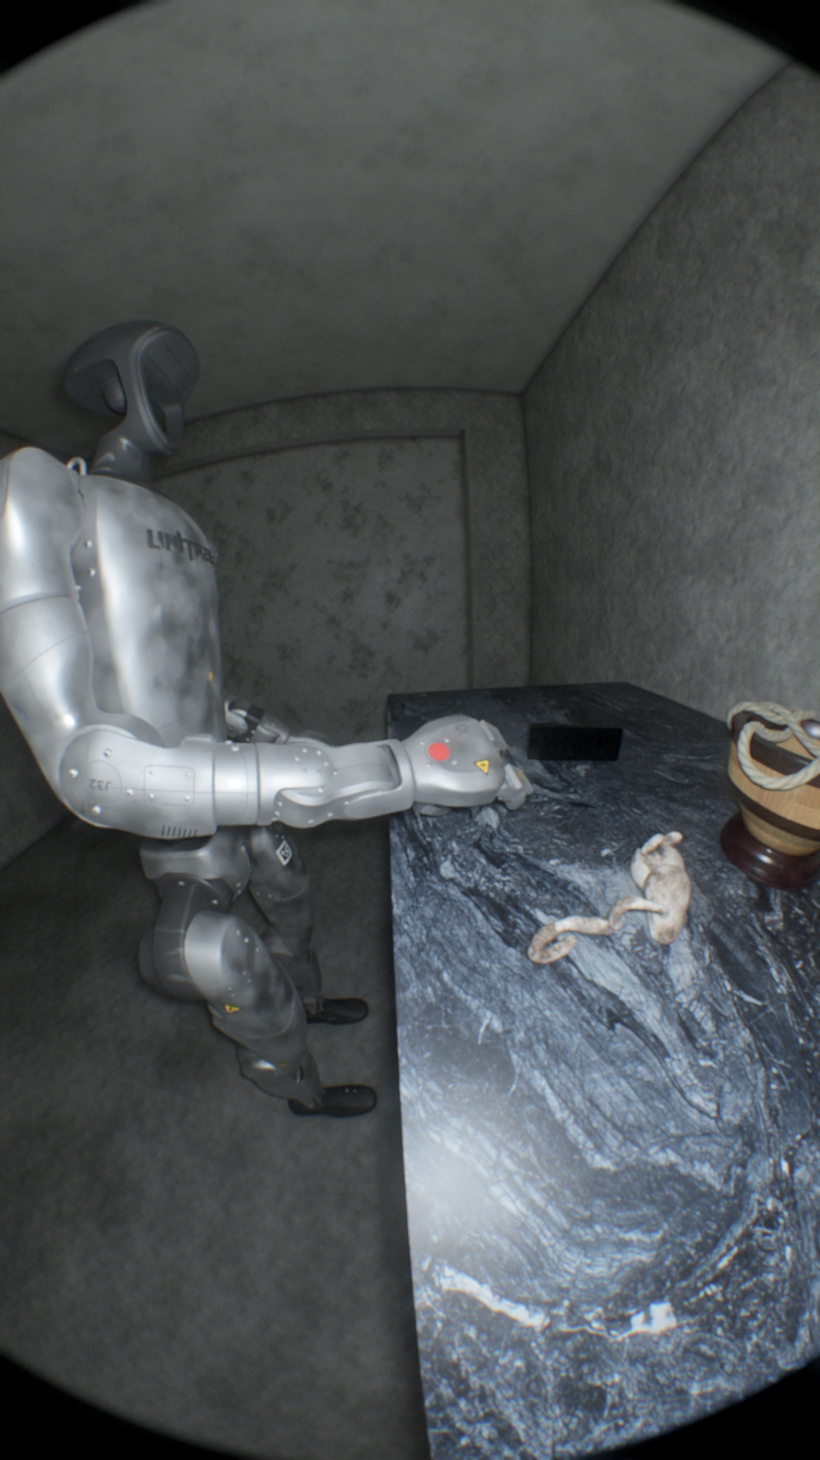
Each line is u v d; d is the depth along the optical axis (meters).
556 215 0.396
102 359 0.145
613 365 0.770
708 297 0.337
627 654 1.097
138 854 1.268
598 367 0.847
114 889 1.040
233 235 0.426
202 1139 0.356
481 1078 0.136
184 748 0.184
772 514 0.449
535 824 0.376
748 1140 0.057
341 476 1.775
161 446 0.222
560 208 0.368
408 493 1.833
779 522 0.438
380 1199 0.295
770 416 0.364
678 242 0.295
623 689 0.928
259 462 1.702
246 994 0.256
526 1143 0.097
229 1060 0.548
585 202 0.325
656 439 0.723
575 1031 0.154
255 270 0.590
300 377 1.295
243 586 1.953
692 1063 0.111
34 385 0.660
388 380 1.412
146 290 0.515
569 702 0.825
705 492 0.616
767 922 0.181
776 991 0.127
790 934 0.161
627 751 0.535
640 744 0.557
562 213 0.384
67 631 0.138
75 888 0.996
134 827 0.163
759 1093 0.076
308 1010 0.666
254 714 0.516
